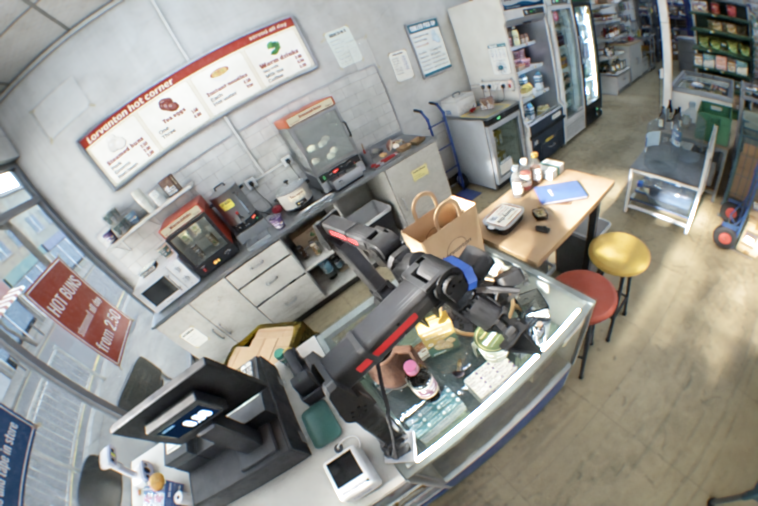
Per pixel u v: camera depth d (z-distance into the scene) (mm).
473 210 916
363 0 1879
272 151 2164
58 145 1287
